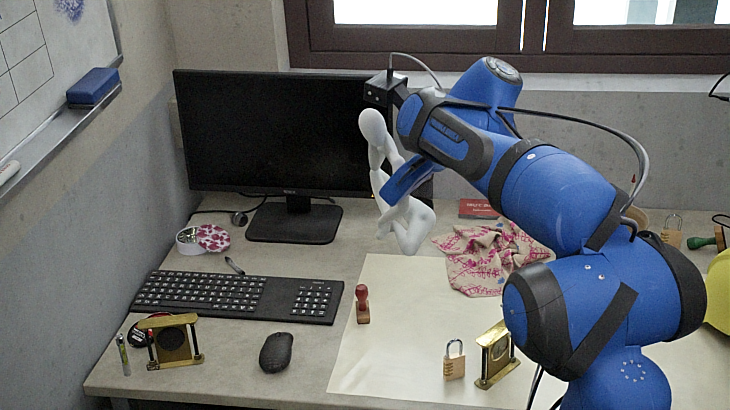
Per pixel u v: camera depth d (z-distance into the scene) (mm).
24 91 1433
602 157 2038
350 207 2146
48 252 1551
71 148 1611
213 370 1651
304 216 2098
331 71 2132
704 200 2053
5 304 1432
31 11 1446
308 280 1855
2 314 1426
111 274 1796
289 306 1789
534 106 1999
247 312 1781
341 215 2098
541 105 1994
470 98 1284
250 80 1904
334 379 1611
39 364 1545
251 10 1992
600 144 2021
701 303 921
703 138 1974
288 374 1630
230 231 2075
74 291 1649
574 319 890
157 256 2023
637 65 2012
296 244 2012
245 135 1969
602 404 897
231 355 1685
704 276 1839
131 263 1887
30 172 1337
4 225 1416
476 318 1747
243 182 2028
